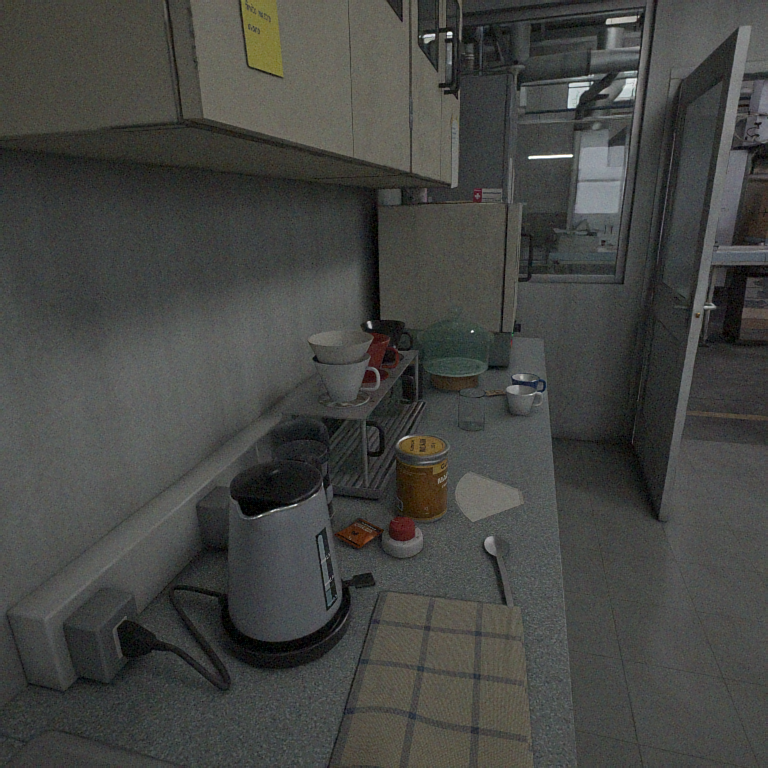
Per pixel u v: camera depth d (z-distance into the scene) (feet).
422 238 5.814
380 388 3.768
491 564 2.773
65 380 2.225
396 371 4.153
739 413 12.334
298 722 1.940
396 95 3.330
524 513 3.226
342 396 3.455
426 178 4.612
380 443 3.585
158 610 2.504
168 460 2.916
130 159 2.337
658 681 5.468
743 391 13.752
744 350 17.518
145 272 2.650
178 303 2.916
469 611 2.429
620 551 7.525
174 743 1.874
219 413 3.383
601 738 4.898
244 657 2.182
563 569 7.180
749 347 17.863
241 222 3.497
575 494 9.031
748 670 5.572
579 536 7.886
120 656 2.126
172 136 1.670
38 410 2.109
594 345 10.476
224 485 3.126
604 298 10.160
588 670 5.615
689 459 10.169
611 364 10.503
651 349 9.864
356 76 2.586
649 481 9.033
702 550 7.507
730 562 7.244
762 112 24.399
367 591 2.598
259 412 3.902
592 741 4.872
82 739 1.882
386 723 1.868
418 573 2.718
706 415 12.255
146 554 2.494
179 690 2.082
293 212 4.249
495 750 1.798
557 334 10.598
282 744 1.862
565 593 6.735
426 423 4.607
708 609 6.418
